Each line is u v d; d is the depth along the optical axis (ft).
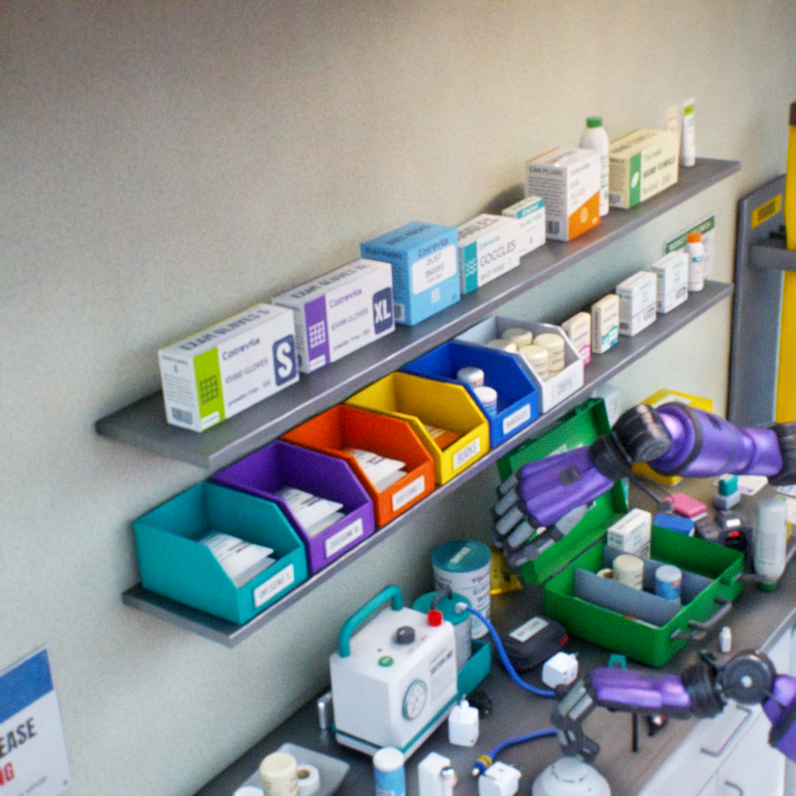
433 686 8.257
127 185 6.713
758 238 13.061
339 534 7.385
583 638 9.233
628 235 11.115
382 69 8.126
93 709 7.264
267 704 8.479
